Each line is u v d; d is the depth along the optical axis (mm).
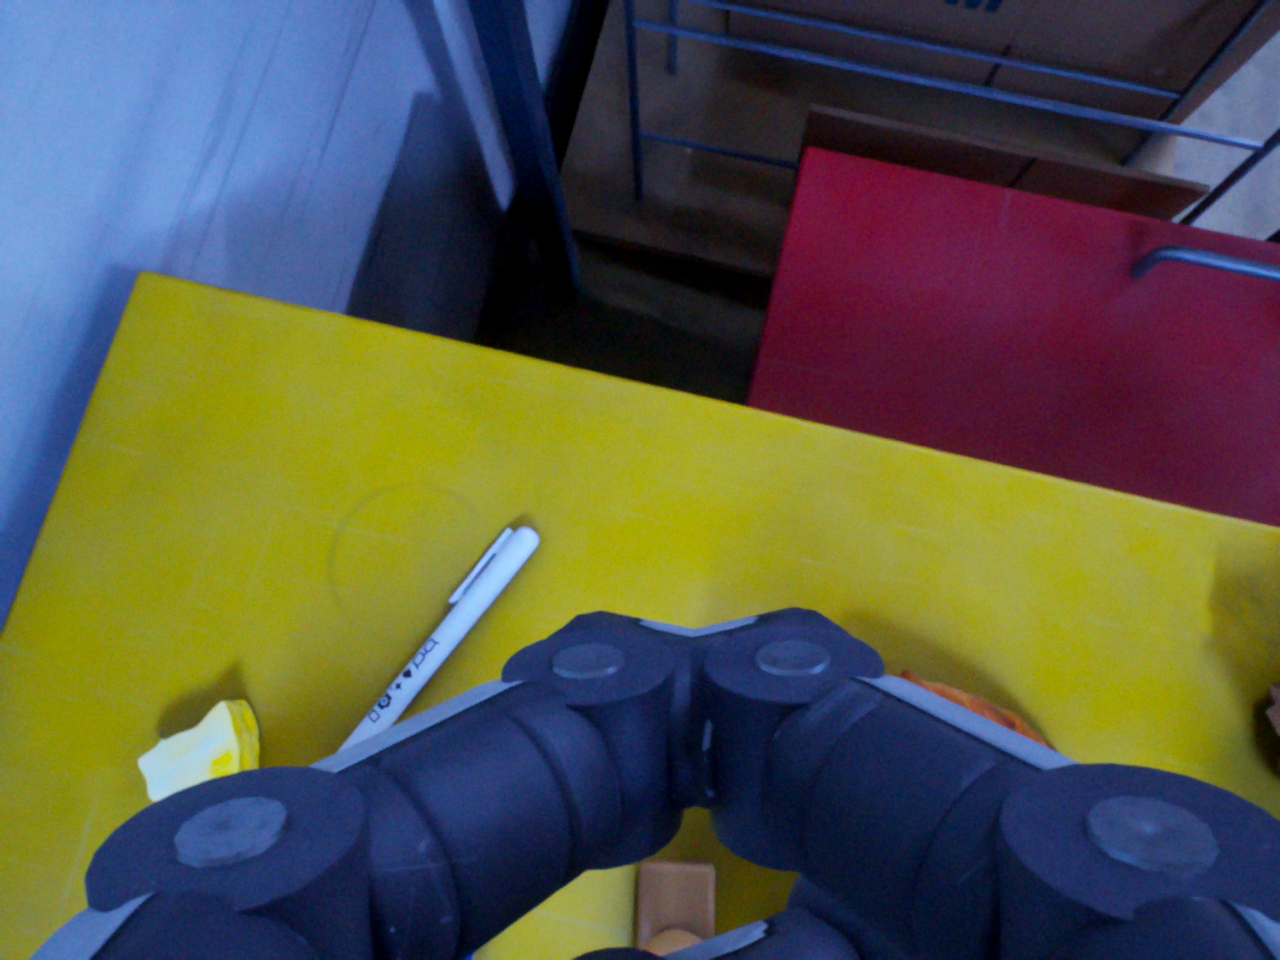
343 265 742
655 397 446
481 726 79
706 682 88
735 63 1161
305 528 437
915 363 657
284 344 456
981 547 428
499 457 442
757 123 1143
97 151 452
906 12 1023
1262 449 639
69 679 424
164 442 447
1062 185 897
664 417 444
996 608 422
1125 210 917
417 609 428
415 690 412
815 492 435
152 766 394
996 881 62
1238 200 1260
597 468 440
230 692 422
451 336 1050
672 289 1250
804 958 105
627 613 425
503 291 1184
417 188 855
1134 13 941
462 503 438
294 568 433
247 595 431
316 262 697
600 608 426
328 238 707
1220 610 420
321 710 419
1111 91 1073
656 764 87
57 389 463
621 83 1158
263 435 447
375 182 765
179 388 452
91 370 484
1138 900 55
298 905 60
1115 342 658
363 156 733
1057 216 679
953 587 425
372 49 707
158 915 57
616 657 90
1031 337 660
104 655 426
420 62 798
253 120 575
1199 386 650
